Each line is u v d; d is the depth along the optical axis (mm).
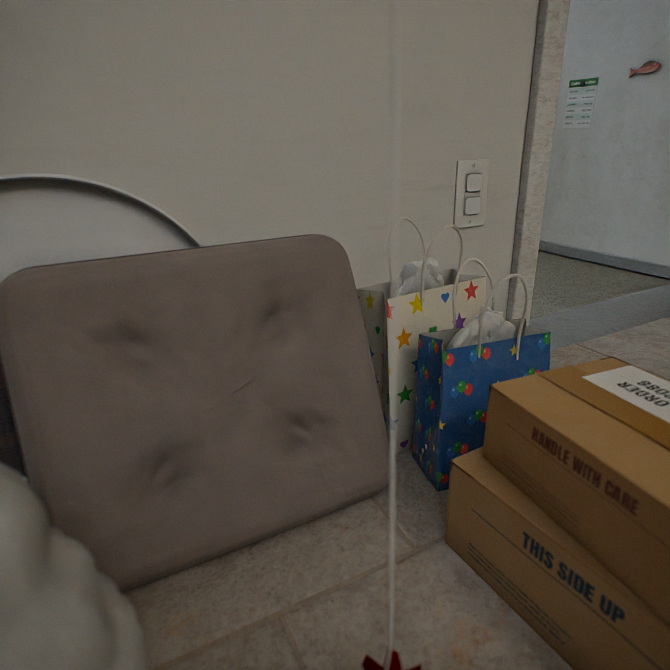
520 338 602
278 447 560
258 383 550
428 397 650
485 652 439
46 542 217
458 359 580
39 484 460
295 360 569
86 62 527
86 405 473
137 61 547
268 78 617
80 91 533
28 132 524
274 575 526
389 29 667
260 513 535
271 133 641
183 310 520
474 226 853
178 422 505
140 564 486
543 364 623
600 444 386
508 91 791
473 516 502
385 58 678
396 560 541
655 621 340
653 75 1462
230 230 659
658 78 1451
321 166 688
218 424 526
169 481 522
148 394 499
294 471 561
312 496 563
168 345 518
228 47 584
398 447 719
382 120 707
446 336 639
